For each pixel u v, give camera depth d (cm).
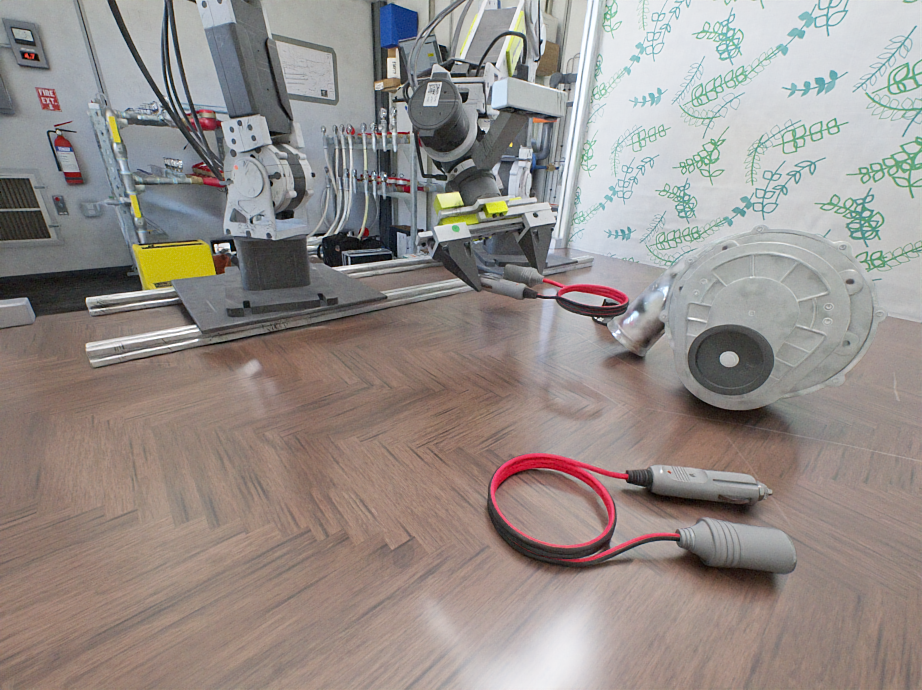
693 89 81.4
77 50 283.8
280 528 23.1
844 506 26.9
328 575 20.6
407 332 50.6
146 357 41.1
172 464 27.4
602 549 22.9
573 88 269.3
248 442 29.8
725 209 82.0
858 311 32.5
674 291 39.8
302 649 17.5
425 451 29.9
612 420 34.9
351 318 54.1
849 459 31.6
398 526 23.6
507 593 20.2
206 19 41.7
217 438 30.1
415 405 35.5
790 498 27.3
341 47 393.5
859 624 19.7
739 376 33.5
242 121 44.3
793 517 25.8
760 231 36.3
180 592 19.5
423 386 38.6
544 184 304.2
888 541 24.4
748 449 32.1
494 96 40.5
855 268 32.5
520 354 46.3
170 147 334.8
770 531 21.6
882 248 66.4
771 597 20.7
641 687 16.8
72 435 29.6
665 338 53.2
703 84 79.9
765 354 31.7
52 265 312.5
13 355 40.1
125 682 16.1
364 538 22.8
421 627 18.6
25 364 38.6
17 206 289.0
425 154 402.8
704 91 80.0
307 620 18.6
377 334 49.6
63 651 17.0
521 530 23.8
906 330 61.2
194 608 18.8
